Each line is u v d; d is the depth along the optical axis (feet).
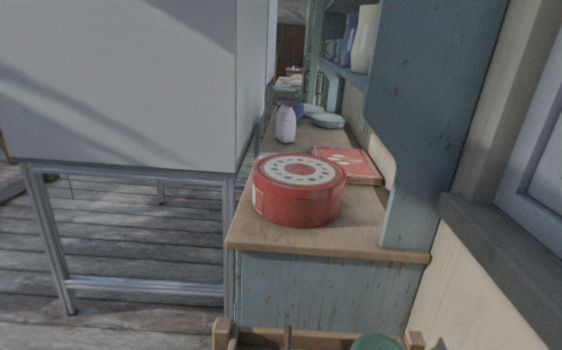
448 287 1.943
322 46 5.686
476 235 1.523
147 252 6.277
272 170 2.481
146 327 4.699
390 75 1.722
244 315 2.479
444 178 1.974
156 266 5.926
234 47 3.169
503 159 1.674
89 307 4.947
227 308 4.719
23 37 3.119
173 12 3.036
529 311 1.165
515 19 1.526
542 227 1.422
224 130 3.524
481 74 1.714
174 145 3.593
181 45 3.158
